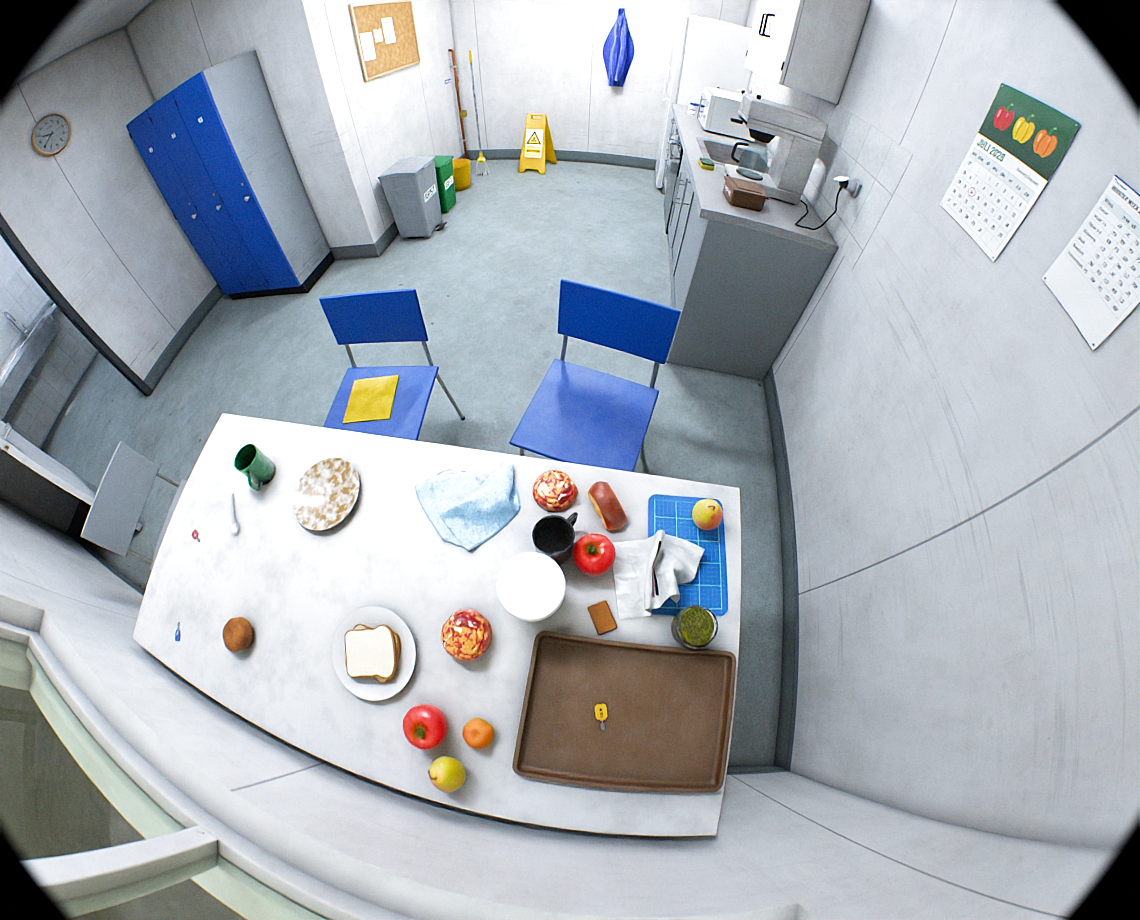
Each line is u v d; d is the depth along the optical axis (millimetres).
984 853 210
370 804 509
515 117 3131
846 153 1056
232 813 324
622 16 2022
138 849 147
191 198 1533
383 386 1384
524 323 2193
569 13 2088
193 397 1974
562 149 3429
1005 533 494
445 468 899
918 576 747
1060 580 333
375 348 2110
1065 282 312
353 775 608
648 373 2022
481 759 609
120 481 879
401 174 2159
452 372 2012
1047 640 329
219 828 292
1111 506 243
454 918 296
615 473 899
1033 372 433
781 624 1416
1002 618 454
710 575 784
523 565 656
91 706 330
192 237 1824
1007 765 306
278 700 624
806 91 1026
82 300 1211
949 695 531
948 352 700
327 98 1454
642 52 2361
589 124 3132
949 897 163
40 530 909
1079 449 322
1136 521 187
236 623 654
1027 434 455
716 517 767
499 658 705
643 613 749
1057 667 287
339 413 1330
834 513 1211
